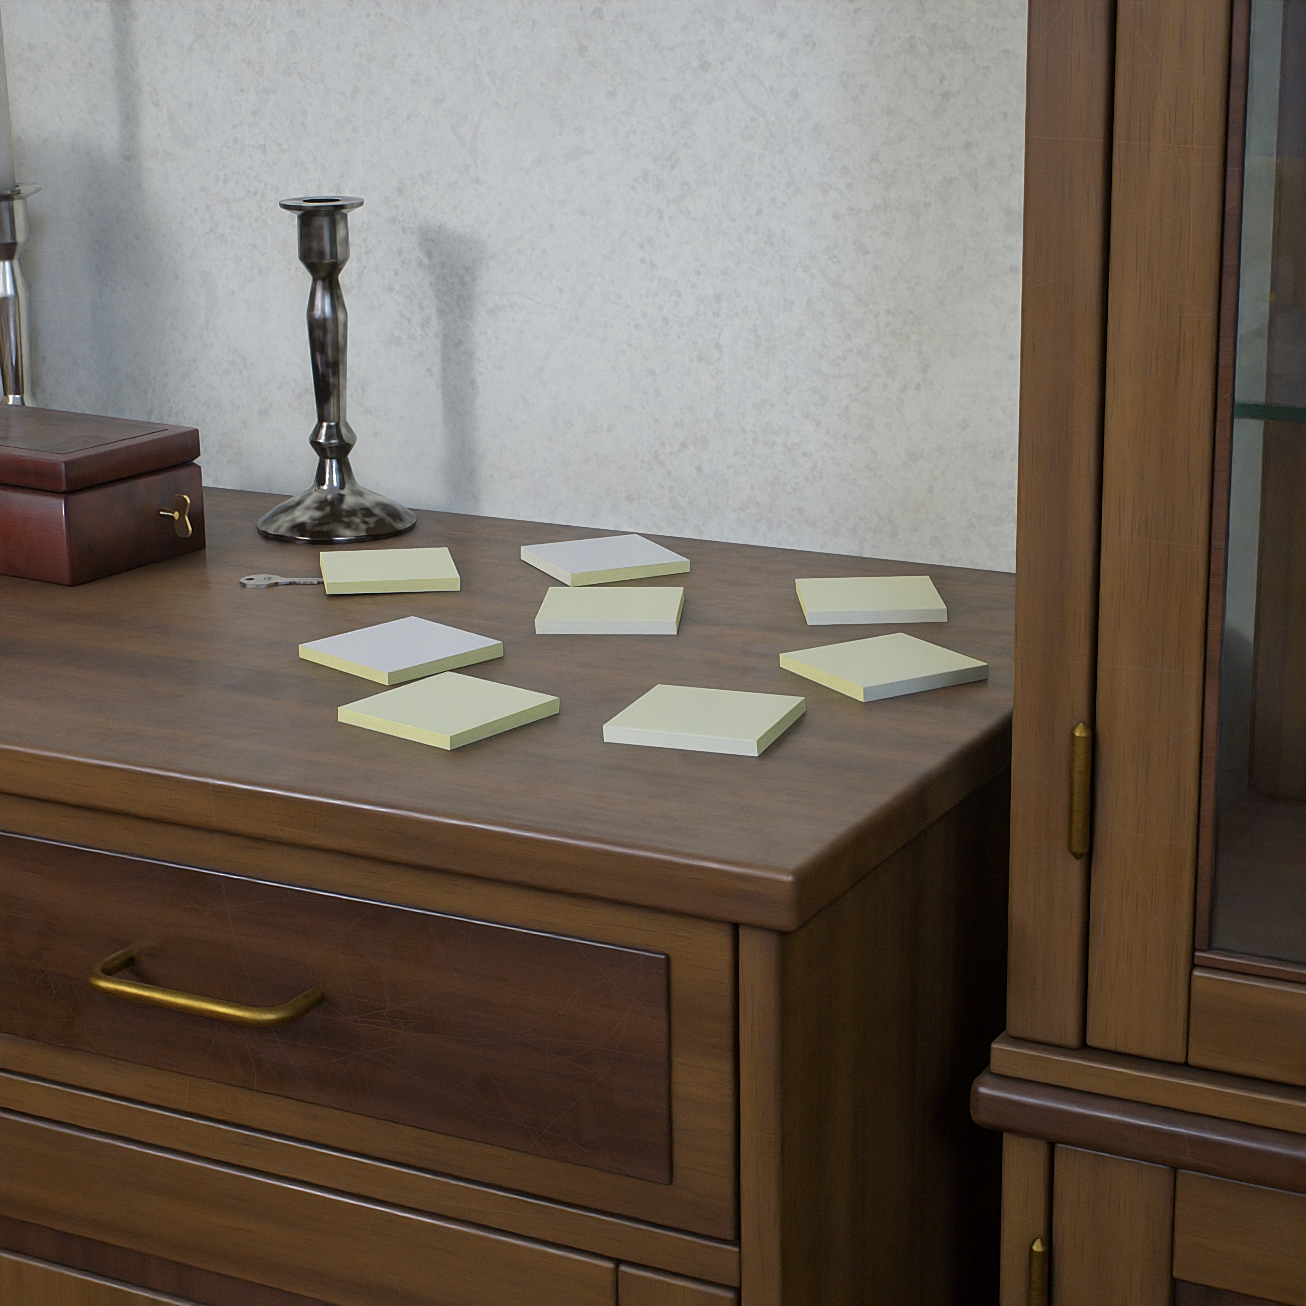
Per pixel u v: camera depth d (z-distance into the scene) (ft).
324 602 5.071
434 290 5.732
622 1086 3.916
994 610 4.943
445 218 5.676
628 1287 4.013
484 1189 4.102
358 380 5.880
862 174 5.213
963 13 5.040
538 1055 3.974
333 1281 4.287
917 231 5.188
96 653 4.754
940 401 5.252
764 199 5.322
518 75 5.512
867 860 3.862
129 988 4.165
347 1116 4.189
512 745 4.208
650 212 5.447
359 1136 4.187
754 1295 3.909
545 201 5.554
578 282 5.564
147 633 4.877
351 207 5.446
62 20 6.017
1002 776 4.467
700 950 3.807
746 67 5.272
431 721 4.257
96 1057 4.411
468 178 5.626
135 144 6.006
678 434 5.541
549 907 3.911
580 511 5.696
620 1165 3.953
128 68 5.964
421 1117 4.107
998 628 4.824
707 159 5.359
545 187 5.546
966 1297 4.605
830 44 5.178
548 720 4.331
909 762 4.097
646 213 5.452
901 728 4.263
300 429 5.984
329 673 4.610
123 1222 4.474
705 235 5.402
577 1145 3.981
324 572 5.175
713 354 5.459
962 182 5.122
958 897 4.349
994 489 5.244
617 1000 3.883
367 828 3.970
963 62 5.063
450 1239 4.152
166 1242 4.439
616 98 5.420
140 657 4.725
